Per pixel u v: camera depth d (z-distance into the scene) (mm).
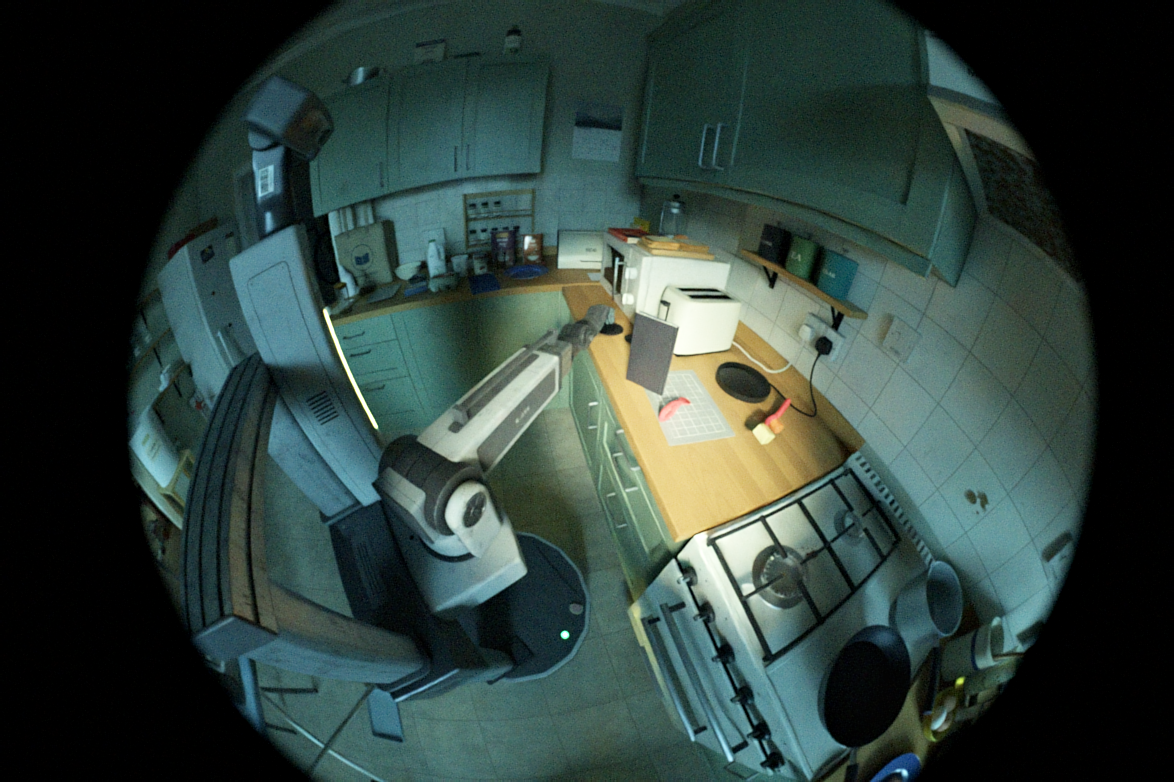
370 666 160
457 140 929
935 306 378
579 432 1593
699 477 592
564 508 1461
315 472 334
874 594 374
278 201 133
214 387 703
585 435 1480
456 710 612
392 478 325
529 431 1836
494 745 525
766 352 976
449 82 693
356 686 509
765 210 825
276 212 137
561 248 1499
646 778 463
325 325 274
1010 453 203
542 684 791
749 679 320
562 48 860
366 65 469
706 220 1151
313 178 675
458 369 1512
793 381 872
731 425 720
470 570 404
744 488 576
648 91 766
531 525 1364
